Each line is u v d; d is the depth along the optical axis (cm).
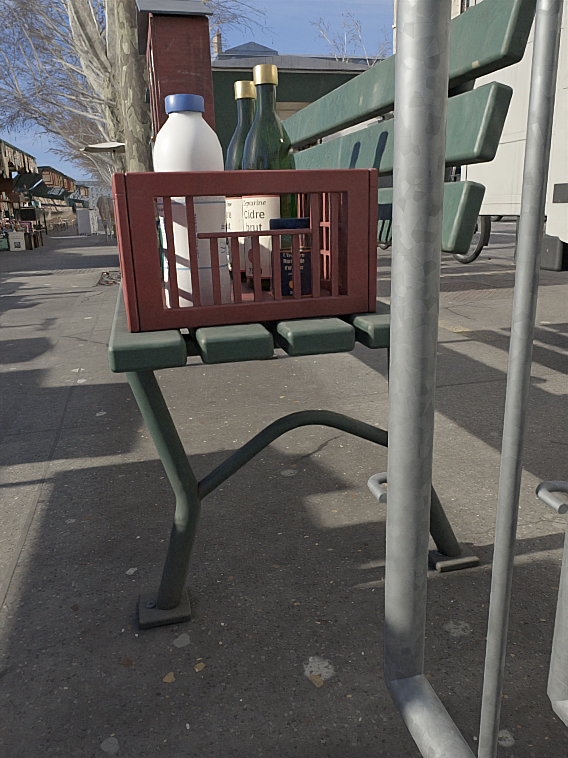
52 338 282.3
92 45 1622.1
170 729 67.9
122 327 68.3
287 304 68.9
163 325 65.5
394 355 44.6
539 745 64.5
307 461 137.8
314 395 185.3
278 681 74.3
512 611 85.5
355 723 67.9
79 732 67.9
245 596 90.7
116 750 65.5
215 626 84.4
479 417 162.1
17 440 156.3
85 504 120.9
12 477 134.4
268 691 72.8
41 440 155.7
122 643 81.7
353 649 79.2
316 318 69.9
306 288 74.4
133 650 80.3
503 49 61.3
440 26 37.7
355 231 68.9
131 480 131.0
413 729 48.1
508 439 33.3
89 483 130.2
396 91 39.9
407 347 43.6
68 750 65.7
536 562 96.8
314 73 842.1
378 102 92.3
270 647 80.0
